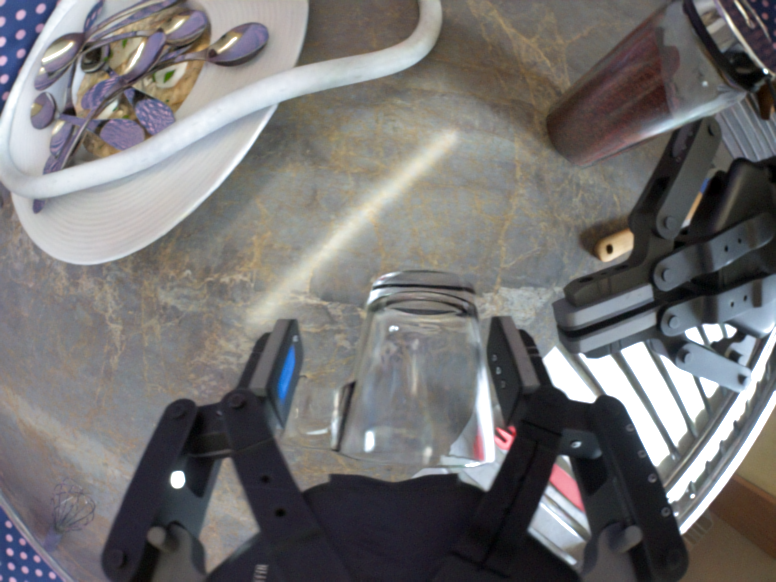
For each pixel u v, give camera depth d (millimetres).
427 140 224
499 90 223
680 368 101
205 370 229
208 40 198
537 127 225
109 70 176
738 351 98
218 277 226
